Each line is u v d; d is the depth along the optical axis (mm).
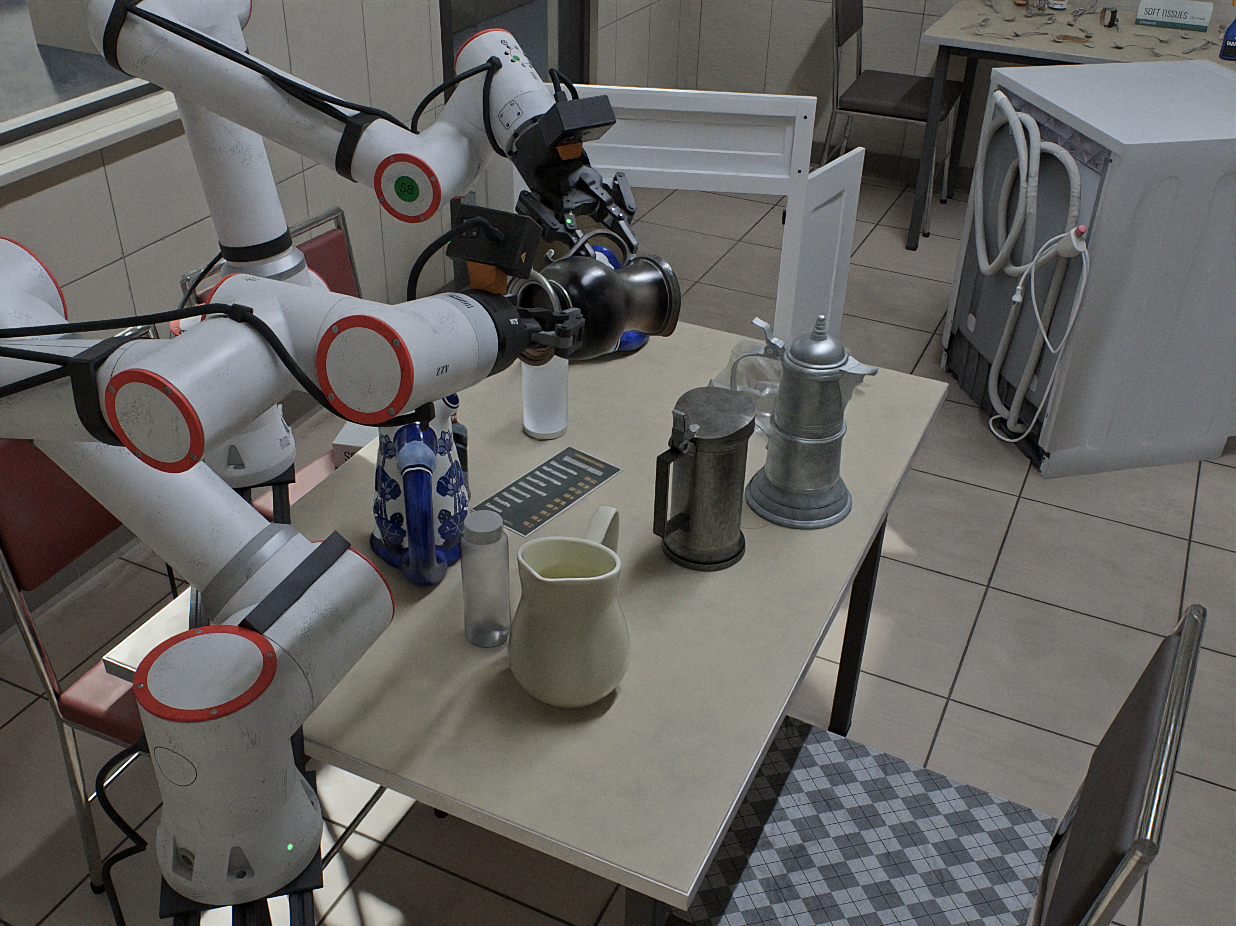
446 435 1488
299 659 1077
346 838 1855
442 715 1320
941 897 1475
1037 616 2652
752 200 4713
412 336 867
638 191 4764
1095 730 2367
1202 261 2853
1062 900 1209
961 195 4815
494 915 1982
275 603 1093
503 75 1357
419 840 2105
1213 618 2661
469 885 2030
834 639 2572
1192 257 2837
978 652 2549
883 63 4736
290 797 1095
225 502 1134
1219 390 3087
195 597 1444
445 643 1417
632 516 1639
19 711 2339
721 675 1383
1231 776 2275
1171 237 2792
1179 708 1179
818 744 1681
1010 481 3098
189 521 1113
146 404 819
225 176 1570
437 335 895
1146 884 2065
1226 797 2232
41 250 2353
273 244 1629
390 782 1255
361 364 868
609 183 1360
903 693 2440
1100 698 2442
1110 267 2799
